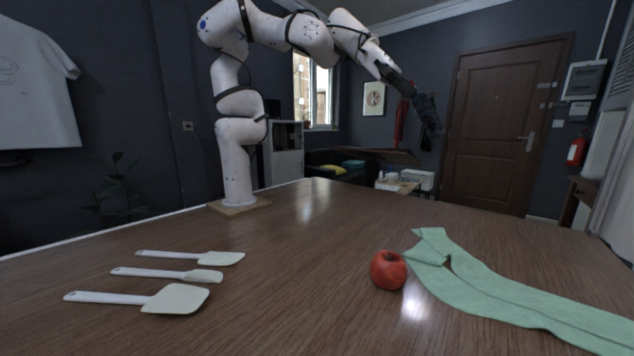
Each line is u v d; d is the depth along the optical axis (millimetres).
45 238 1419
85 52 1426
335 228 626
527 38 2345
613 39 1997
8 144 1151
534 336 307
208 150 2151
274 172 2293
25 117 1180
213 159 2205
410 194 3491
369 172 1305
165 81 1742
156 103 1764
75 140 1329
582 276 436
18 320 319
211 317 329
